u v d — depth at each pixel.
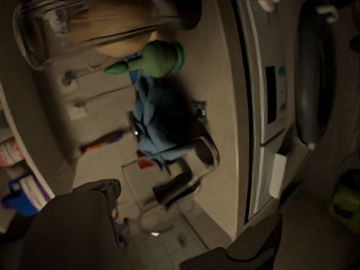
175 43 0.215
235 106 0.174
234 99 0.171
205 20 0.151
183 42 0.209
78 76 0.519
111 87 0.629
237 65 0.160
